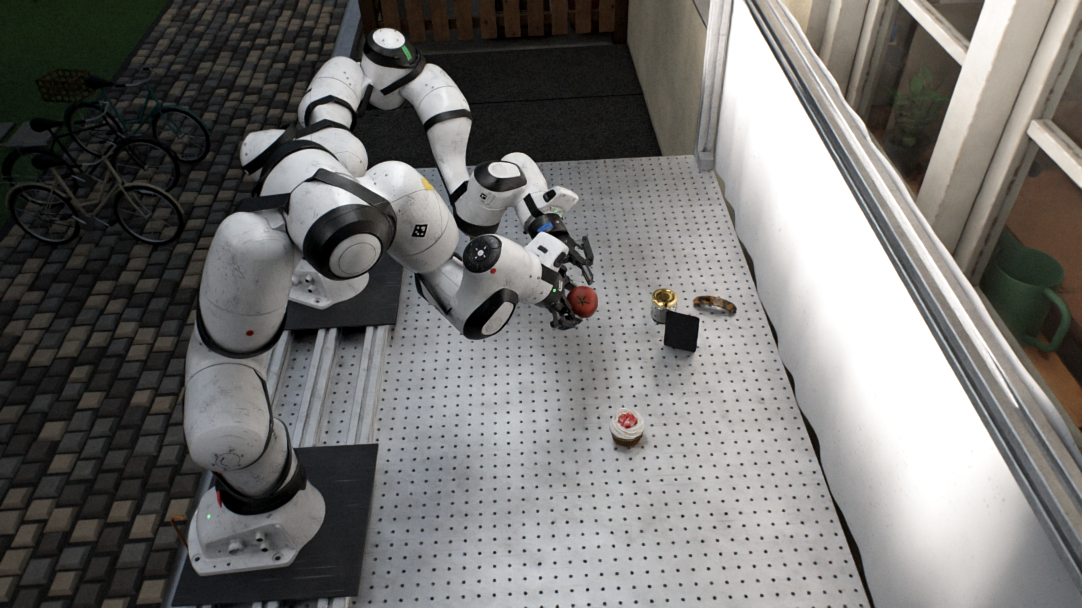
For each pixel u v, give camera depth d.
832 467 1.424
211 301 1.009
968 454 0.972
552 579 1.326
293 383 1.667
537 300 1.414
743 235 1.953
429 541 1.385
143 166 9.505
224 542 1.286
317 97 1.651
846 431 1.351
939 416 1.039
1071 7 1.112
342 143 1.563
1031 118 1.220
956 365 0.895
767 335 1.728
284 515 1.280
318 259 0.964
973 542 0.986
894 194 1.093
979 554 0.972
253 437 1.073
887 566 1.222
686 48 3.084
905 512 1.151
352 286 1.785
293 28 12.267
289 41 11.953
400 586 1.325
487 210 1.669
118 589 5.491
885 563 1.229
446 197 2.148
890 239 1.060
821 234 1.423
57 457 6.340
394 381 1.663
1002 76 1.212
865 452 1.287
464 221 1.706
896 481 1.185
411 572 1.343
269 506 1.255
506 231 2.029
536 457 1.509
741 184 1.951
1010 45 1.179
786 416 1.563
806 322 1.538
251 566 1.301
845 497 1.382
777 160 1.663
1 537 5.849
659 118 3.754
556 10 4.500
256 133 1.597
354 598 1.312
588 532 1.388
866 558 1.312
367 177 1.067
